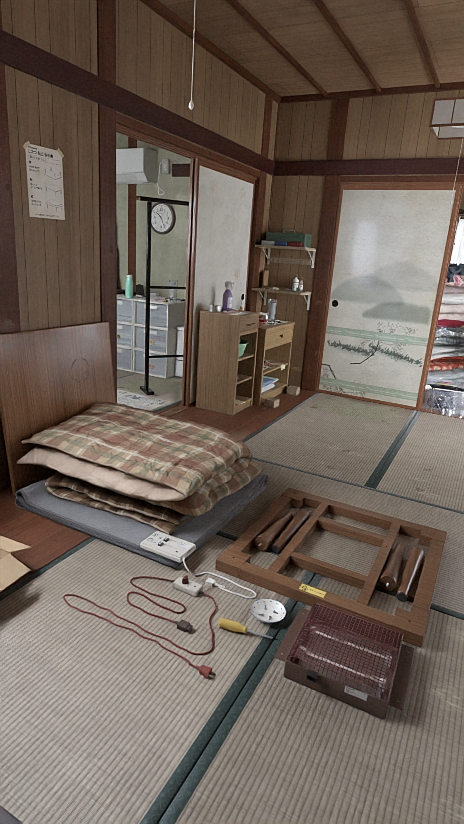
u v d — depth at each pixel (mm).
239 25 2875
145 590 1756
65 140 2335
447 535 2265
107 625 1591
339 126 3956
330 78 3612
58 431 2335
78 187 2458
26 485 2401
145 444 2206
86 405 2705
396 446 3335
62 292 2499
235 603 1731
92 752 1190
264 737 1255
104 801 1086
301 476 2778
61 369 2524
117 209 5129
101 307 2757
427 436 3576
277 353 4487
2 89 2007
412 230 3910
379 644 1584
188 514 2028
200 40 3024
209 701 1346
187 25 2892
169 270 5011
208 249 3690
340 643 1573
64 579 1795
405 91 3671
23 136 2139
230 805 1095
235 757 1201
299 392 4522
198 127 3193
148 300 3967
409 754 1237
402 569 1989
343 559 2029
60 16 2183
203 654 1499
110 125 2551
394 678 1412
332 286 4304
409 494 2647
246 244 4203
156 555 1921
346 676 1449
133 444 2202
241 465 2315
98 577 1818
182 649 1513
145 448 2175
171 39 2840
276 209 4357
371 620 1579
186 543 1959
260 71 3568
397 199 3907
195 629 1599
